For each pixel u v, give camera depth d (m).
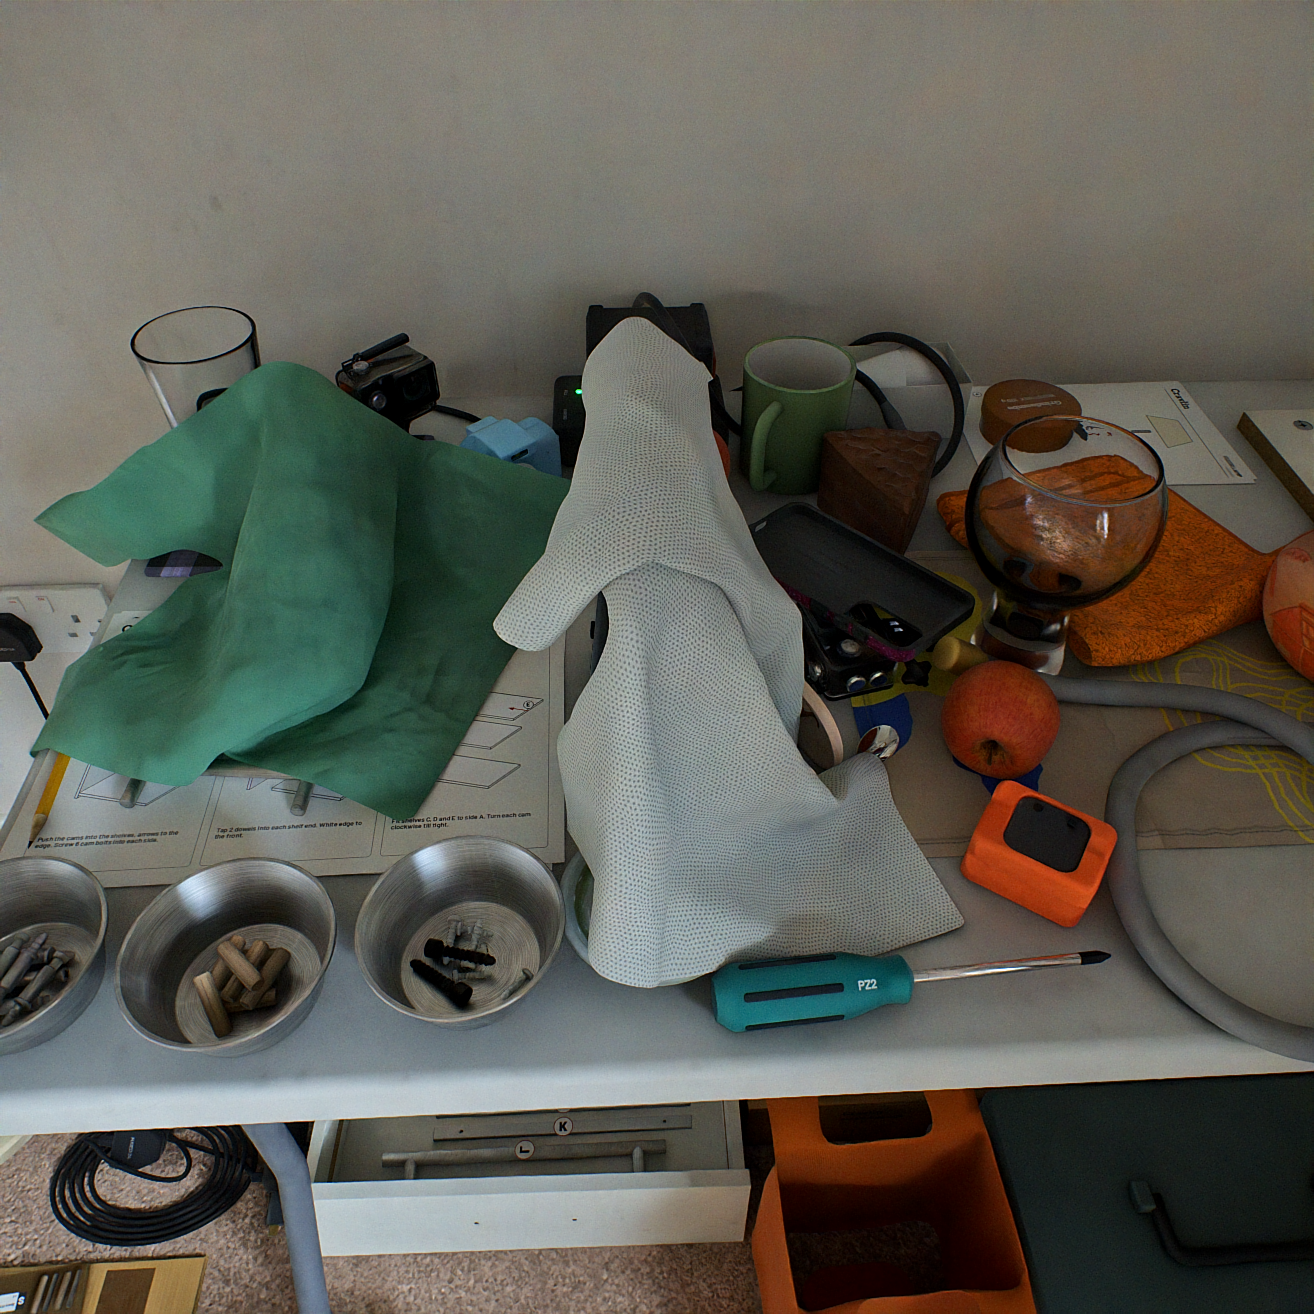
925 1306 0.910
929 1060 0.490
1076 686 0.638
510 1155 1.112
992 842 0.530
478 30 0.740
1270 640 0.690
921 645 0.614
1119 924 0.539
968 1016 0.503
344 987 0.512
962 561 0.746
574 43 0.749
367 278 0.861
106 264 0.842
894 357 0.840
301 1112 0.490
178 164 0.792
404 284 0.866
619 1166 1.116
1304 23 0.765
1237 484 0.816
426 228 0.835
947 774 0.608
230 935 0.529
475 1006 0.503
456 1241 1.057
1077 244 0.872
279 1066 0.484
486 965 0.507
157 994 0.493
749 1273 1.064
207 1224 1.093
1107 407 0.894
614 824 0.442
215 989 0.488
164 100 0.761
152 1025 0.469
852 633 0.632
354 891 0.550
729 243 0.856
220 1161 1.138
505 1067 0.484
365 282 0.864
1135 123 0.807
